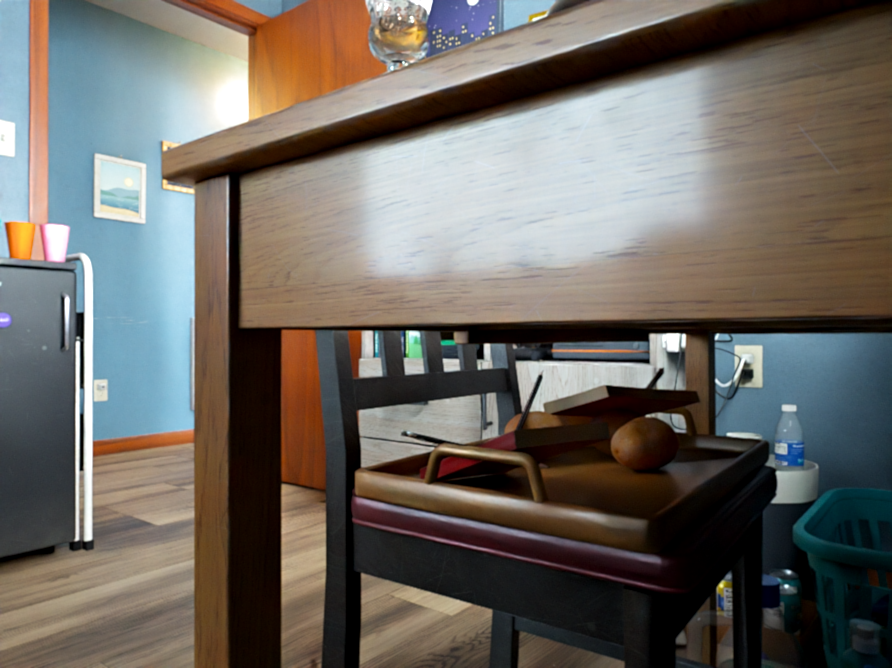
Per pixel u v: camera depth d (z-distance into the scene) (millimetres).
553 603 598
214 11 2844
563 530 545
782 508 1504
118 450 3625
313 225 358
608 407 866
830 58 204
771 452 1758
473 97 276
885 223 195
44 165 2278
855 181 200
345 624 740
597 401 817
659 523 506
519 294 275
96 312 3547
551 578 599
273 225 380
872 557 1094
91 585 1676
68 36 3446
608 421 856
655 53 234
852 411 1642
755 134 218
